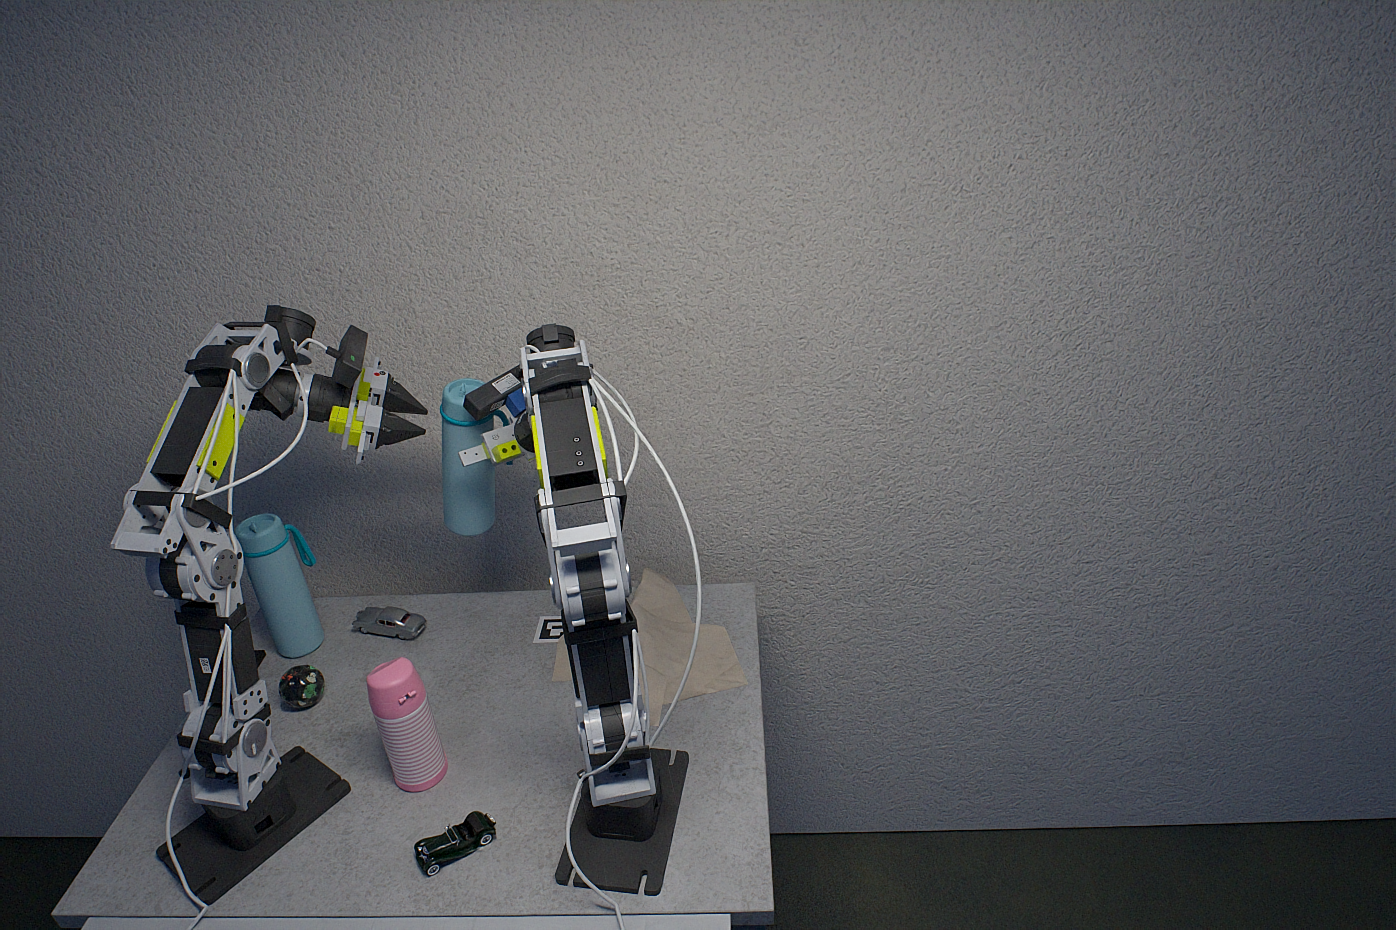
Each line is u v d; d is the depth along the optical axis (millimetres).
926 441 1485
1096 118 1219
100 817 2067
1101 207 1280
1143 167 1250
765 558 1618
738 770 1169
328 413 1145
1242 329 1366
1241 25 1153
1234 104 1203
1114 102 1208
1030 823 1965
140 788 1201
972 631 1689
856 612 1675
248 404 1047
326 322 1411
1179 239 1299
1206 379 1411
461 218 1320
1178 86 1194
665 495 1556
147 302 1403
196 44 1207
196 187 1308
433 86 1227
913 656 1726
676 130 1247
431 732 1148
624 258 1343
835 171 1268
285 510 1599
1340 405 1426
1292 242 1295
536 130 1252
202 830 1122
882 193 1281
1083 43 1172
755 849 1063
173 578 977
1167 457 1485
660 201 1298
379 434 1142
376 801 1160
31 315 1420
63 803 2046
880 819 1972
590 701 1015
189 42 1206
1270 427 1450
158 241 1351
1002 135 1235
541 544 1618
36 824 2091
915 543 1590
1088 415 1450
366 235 1337
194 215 1329
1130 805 1926
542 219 1317
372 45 1202
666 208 1303
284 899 1041
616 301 1378
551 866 1060
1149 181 1259
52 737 1931
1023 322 1373
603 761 1020
